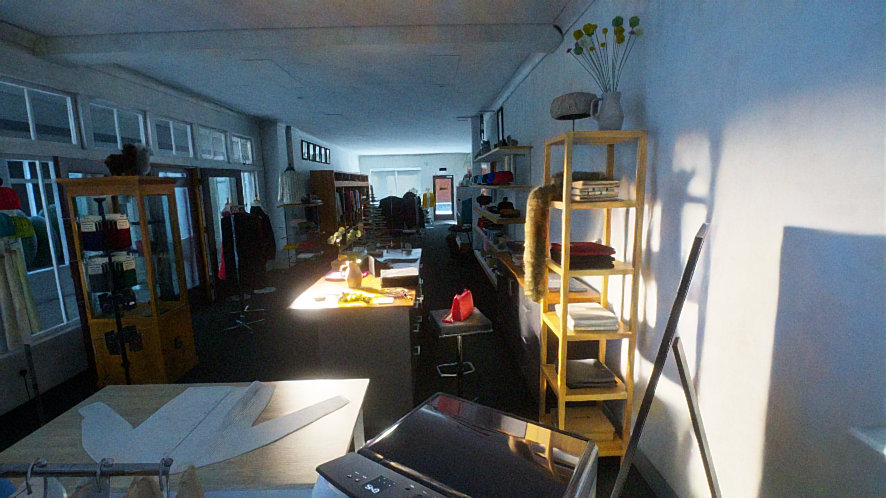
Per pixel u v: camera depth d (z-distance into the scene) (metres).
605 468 2.284
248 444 1.426
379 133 10.251
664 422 2.011
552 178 2.278
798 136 1.225
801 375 1.235
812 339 1.196
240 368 3.681
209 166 5.900
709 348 1.665
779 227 1.306
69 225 3.284
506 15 3.166
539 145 4.219
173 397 1.769
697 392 1.748
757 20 1.363
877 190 1.003
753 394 1.431
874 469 1.019
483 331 2.565
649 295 2.131
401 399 2.716
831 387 1.137
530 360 2.988
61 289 3.522
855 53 1.043
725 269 1.562
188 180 5.498
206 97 5.692
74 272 3.338
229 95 5.619
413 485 0.987
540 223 2.249
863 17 1.018
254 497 1.290
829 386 1.143
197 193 5.645
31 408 3.018
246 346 4.196
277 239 8.103
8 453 1.388
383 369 2.678
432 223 16.897
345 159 14.608
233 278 4.743
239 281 4.632
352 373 2.678
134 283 2.745
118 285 2.716
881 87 0.983
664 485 1.990
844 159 1.085
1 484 0.607
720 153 1.571
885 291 0.990
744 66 1.431
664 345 1.207
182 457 1.363
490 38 3.350
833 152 1.116
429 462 1.086
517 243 4.170
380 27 3.316
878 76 0.989
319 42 3.324
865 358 1.041
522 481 1.013
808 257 1.204
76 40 3.273
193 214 5.596
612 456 2.383
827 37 1.118
